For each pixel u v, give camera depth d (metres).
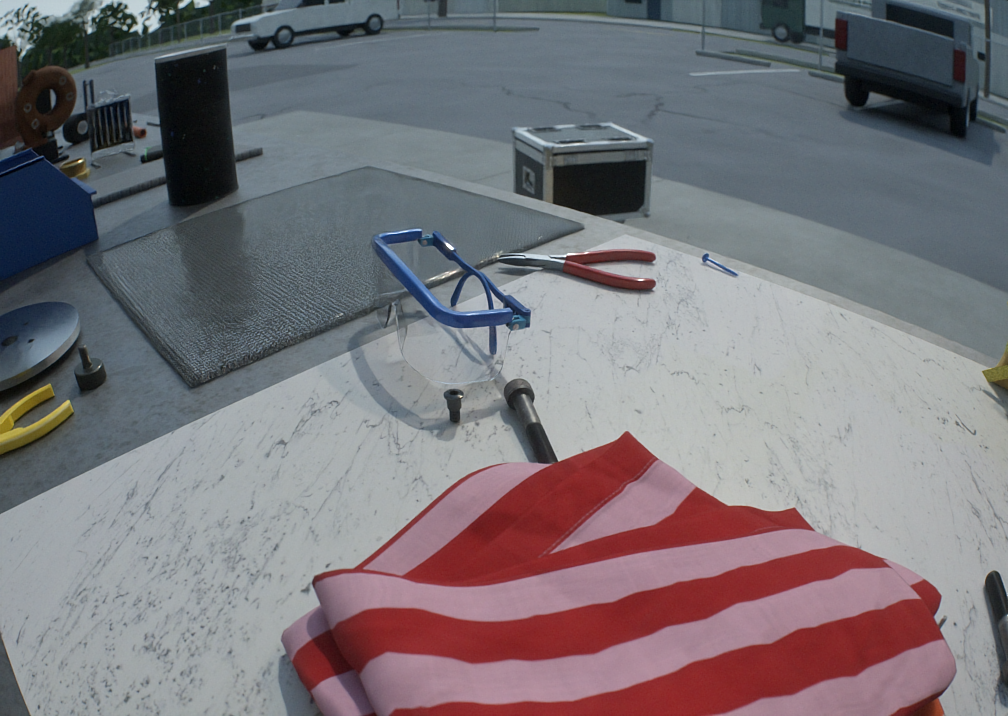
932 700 0.166
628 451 0.321
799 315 0.493
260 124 6.350
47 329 0.462
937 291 2.717
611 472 0.308
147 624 0.241
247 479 0.334
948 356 0.433
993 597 0.224
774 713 0.164
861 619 0.197
